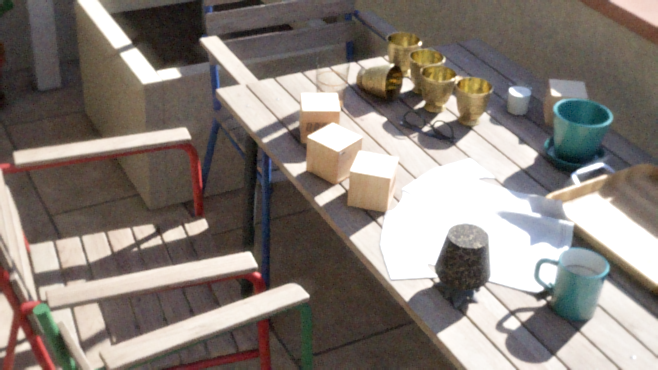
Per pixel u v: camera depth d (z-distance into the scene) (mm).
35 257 2177
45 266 2153
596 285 1608
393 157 1903
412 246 1797
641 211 1930
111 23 3189
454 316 1644
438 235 1830
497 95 2322
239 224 3071
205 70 2950
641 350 1600
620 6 2215
